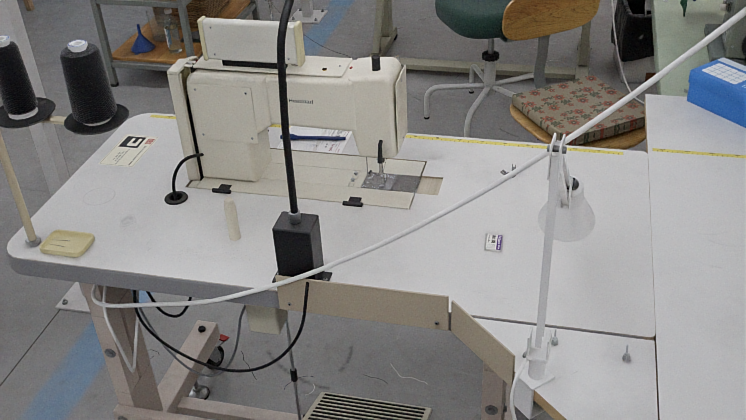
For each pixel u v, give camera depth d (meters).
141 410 2.012
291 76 1.614
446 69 4.048
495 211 1.642
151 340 2.647
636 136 2.605
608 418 1.208
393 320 1.440
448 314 1.403
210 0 4.303
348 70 1.612
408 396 2.404
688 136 1.838
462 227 1.604
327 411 2.136
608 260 1.501
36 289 2.884
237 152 1.728
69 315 2.764
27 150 3.677
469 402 2.375
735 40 2.223
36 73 2.388
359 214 1.655
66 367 2.567
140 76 4.241
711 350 1.308
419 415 2.132
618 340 1.336
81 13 4.996
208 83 1.649
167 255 1.576
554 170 1.052
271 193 1.732
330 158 1.835
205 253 1.575
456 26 3.276
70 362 2.584
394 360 2.524
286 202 1.702
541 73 2.865
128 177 1.810
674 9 2.624
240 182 1.772
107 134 3.761
